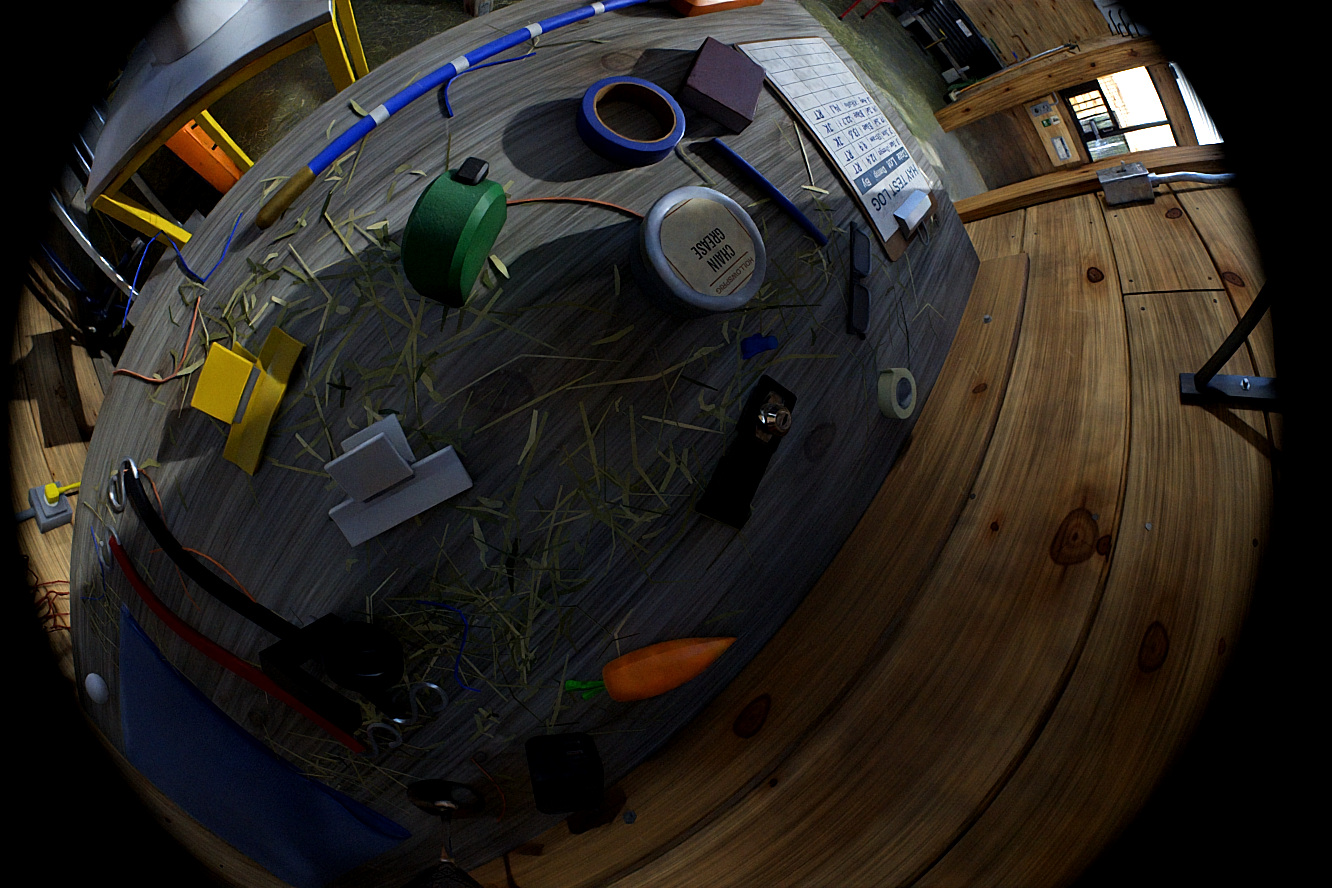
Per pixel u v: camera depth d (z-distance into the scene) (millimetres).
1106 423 189
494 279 232
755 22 295
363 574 209
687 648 263
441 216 156
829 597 321
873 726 208
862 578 310
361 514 199
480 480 237
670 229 230
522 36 199
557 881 190
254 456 169
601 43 238
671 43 261
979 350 373
